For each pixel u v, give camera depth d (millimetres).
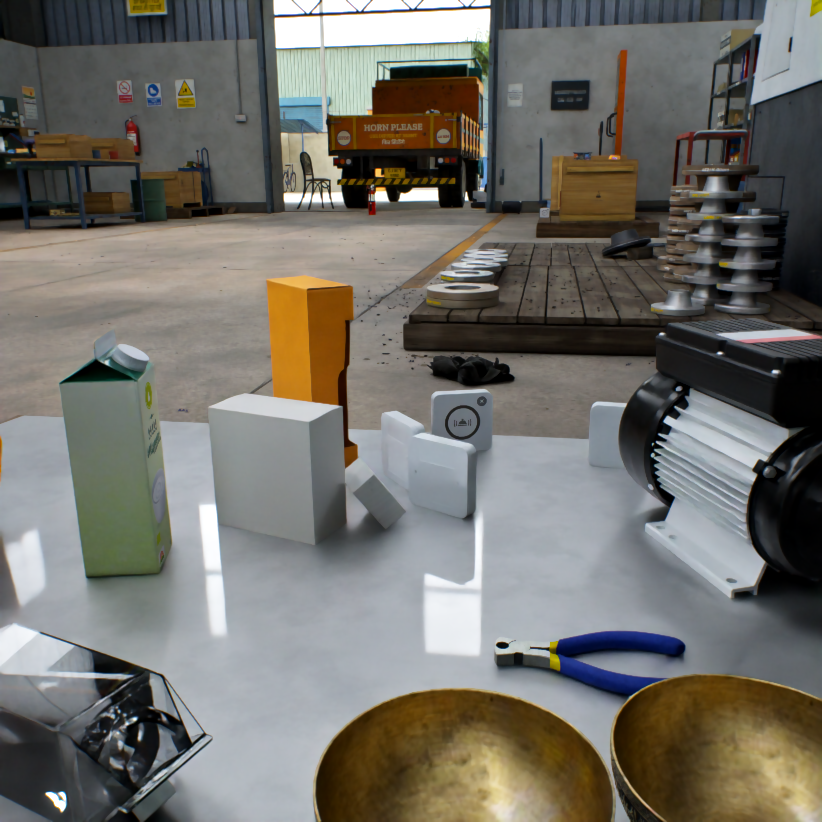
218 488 906
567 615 722
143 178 10851
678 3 10913
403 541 872
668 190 11138
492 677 634
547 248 4511
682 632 694
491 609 733
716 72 10632
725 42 9327
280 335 1095
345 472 925
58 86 12136
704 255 2487
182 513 950
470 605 740
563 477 1053
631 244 3842
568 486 1022
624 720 492
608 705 599
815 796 484
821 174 2633
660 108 10864
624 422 917
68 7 12262
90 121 12207
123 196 9579
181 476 1069
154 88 11898
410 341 2408
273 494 872
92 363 760
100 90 12048
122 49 11823
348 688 622
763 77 3375
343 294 1029
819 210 2639
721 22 10460
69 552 854
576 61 10871
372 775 486
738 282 2339
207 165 12101
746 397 729
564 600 748
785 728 508
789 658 655
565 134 11153
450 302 2464
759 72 3445
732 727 520
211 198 12070
